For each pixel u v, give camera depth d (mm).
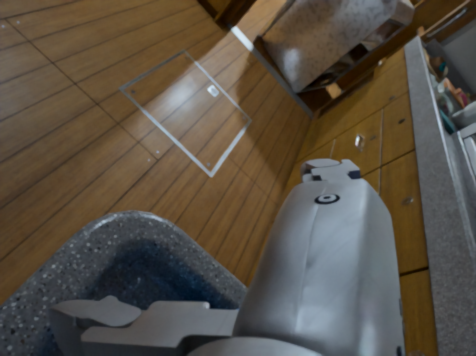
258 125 2146
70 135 1250
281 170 2081
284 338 68
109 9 1718
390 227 108
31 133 1157
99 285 213
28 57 1285
